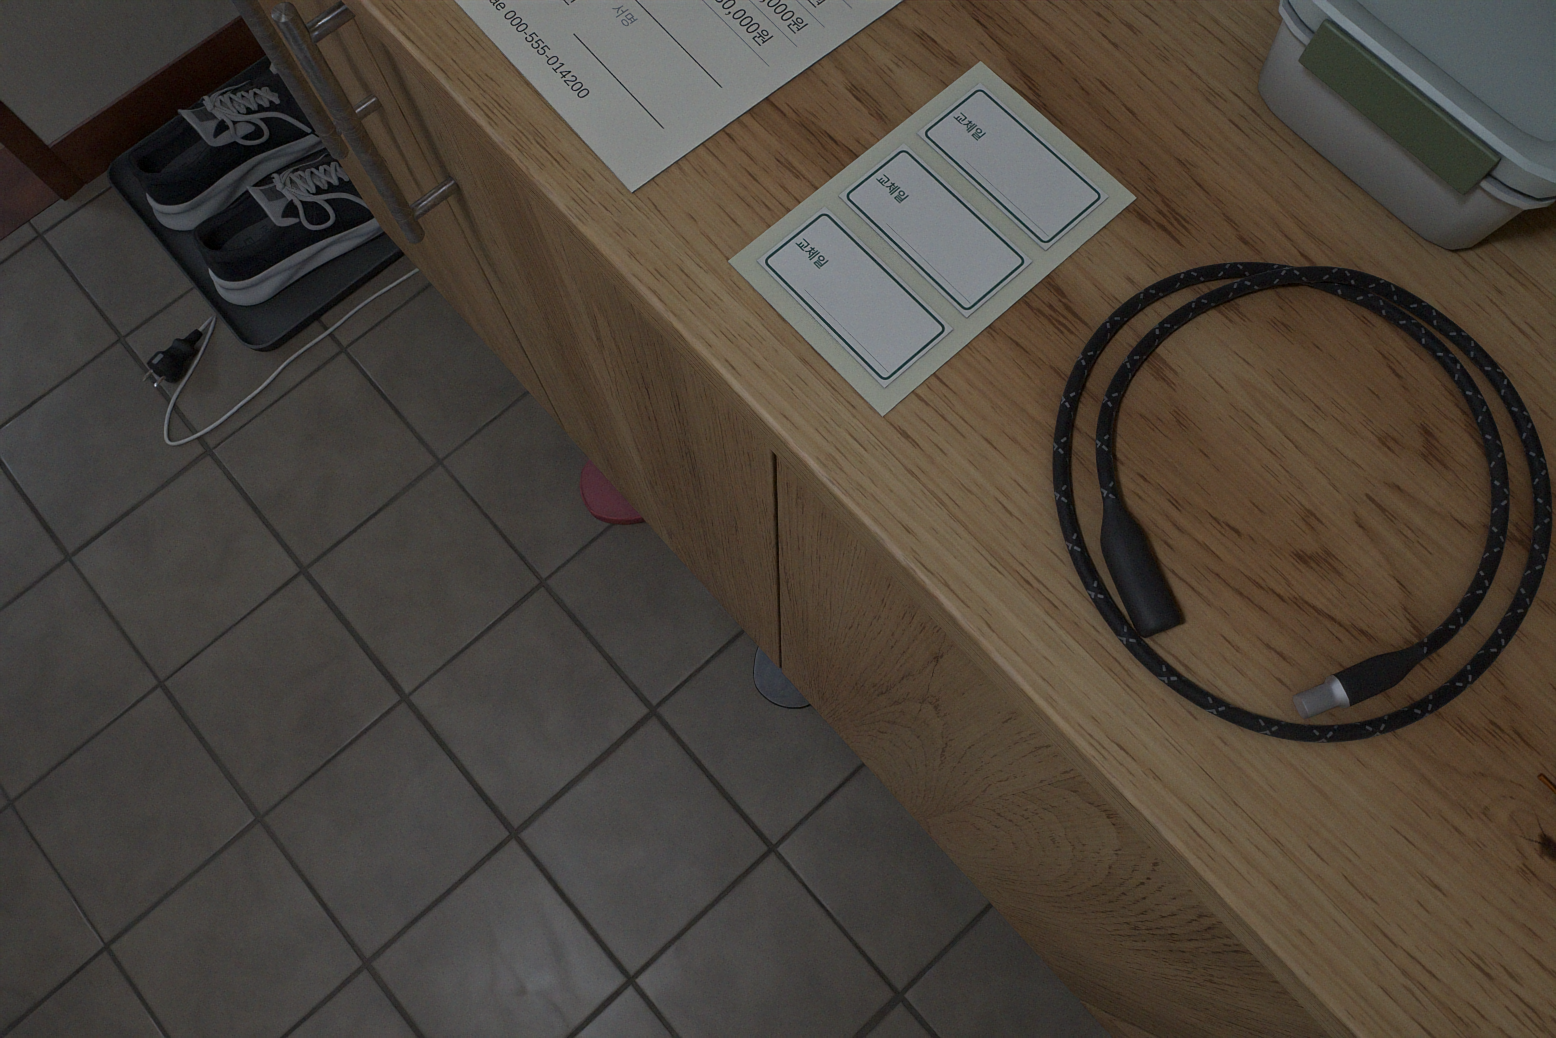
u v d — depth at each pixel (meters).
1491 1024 0.350
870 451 0.407
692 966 1.196
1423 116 0.379
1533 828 0.368
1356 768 0.374
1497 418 0.410
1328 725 0.374
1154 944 0.601
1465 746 0.375
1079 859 0.605
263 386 1.389
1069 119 0.448
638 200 0.438
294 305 1.421
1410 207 0.421
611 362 0.700
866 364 0.416
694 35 0.459
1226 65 0.455
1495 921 0.359
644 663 1.290
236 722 1.273
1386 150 0.411
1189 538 0.397
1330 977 0.355
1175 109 0.449
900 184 0.438
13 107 1.337
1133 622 0.383
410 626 1.304
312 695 1.282
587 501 1.319
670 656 1.292
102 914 1.214
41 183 1.481
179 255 1.441
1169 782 0.373
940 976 1.191
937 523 0.399
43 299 1.431
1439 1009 0.352
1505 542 0.396
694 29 0.460
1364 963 0.356
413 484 1.357
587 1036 1.176
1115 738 0.377
